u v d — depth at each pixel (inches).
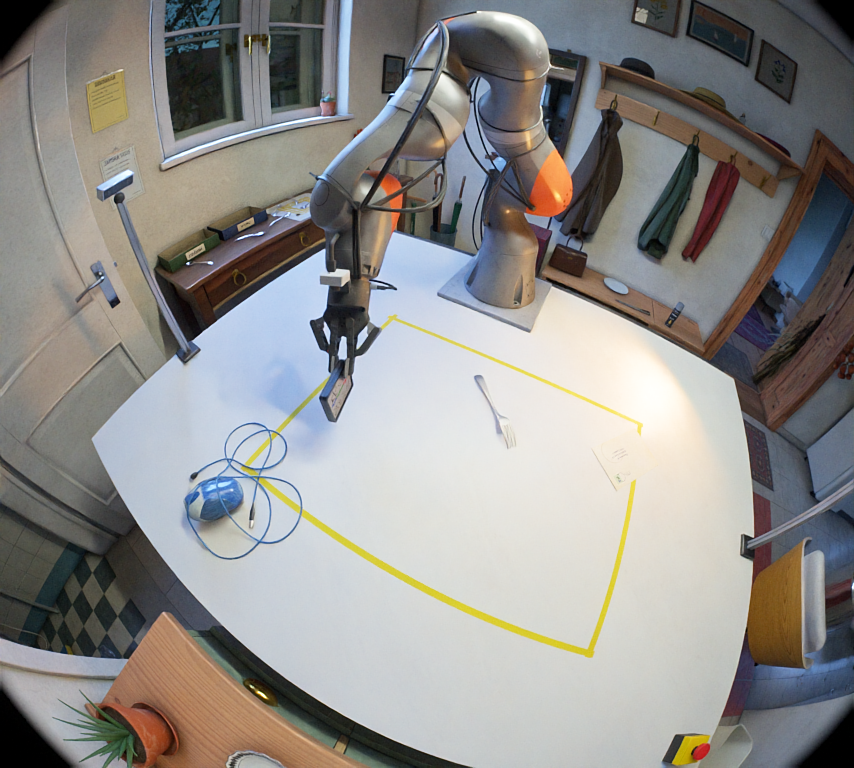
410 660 14.46
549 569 18.94
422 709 12.19
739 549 18.57
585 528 21.02
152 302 39.17
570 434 26.68
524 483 23.37
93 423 29.21
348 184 15.90
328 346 21.28
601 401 29.52
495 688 13.32
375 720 11.36
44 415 20.51
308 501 20.83
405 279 40.02
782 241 42.02
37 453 19.61
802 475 57.70
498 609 17.05
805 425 60.28
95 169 19.78
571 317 38.29
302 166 54.33
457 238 95.17
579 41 40.24
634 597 17.14
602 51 39.66
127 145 22.29
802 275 102.74
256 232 43.98
